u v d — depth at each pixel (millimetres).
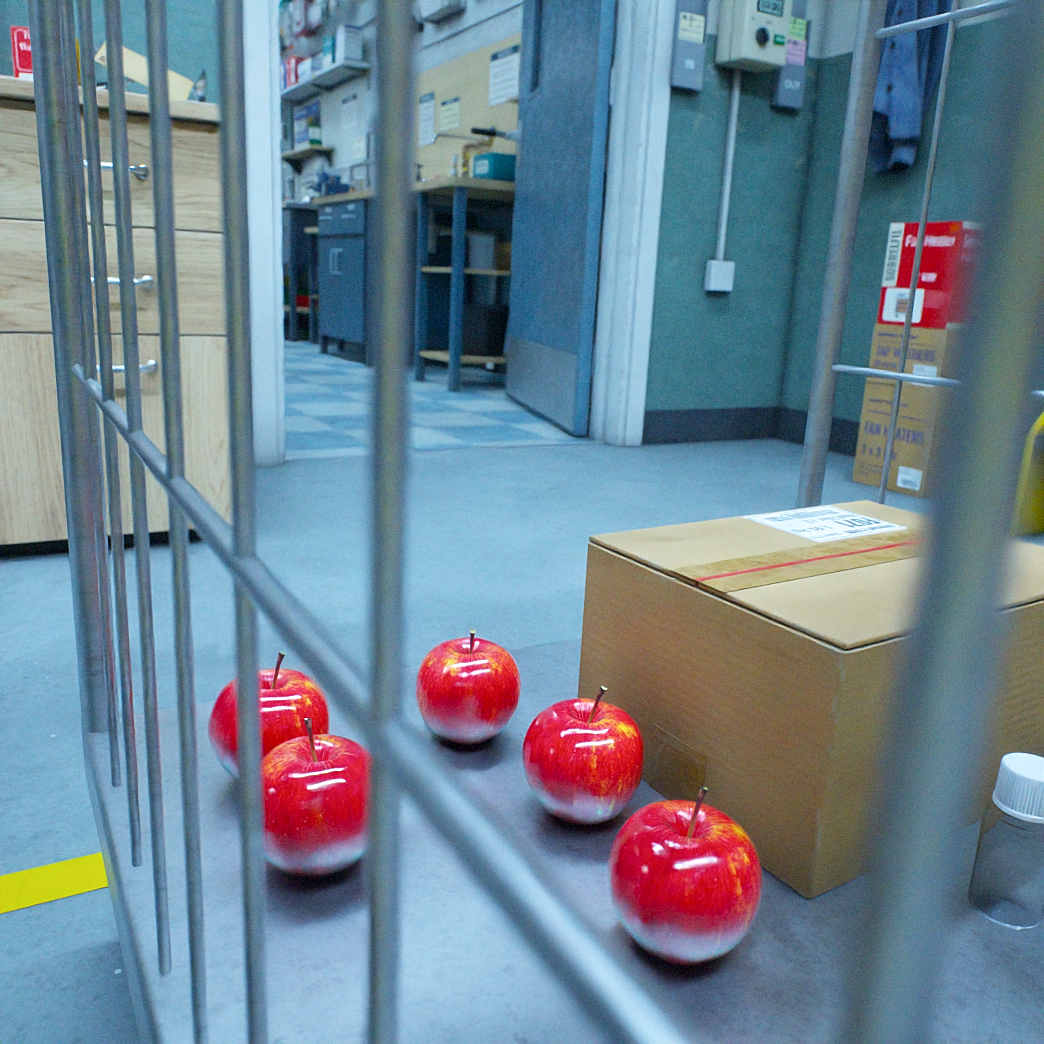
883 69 2508
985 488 51
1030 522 2022
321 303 5413
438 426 3077
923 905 58
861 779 503
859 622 499
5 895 723
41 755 929
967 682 54
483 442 2822
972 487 51
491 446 2753
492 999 424
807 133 2947
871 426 2460
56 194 556
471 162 4931
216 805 565
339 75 6355
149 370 1503
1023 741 595
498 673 631
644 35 2593
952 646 53
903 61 2476
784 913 493
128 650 474
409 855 526
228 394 207
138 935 453
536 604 1435
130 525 1580
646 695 605
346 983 429
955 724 54
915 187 2647
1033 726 598
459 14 4928
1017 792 478
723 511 2100
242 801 232
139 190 1465
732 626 533
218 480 1635
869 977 60
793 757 503
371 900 149
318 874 487
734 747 541
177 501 274
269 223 2192
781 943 470
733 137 2788
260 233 2187
